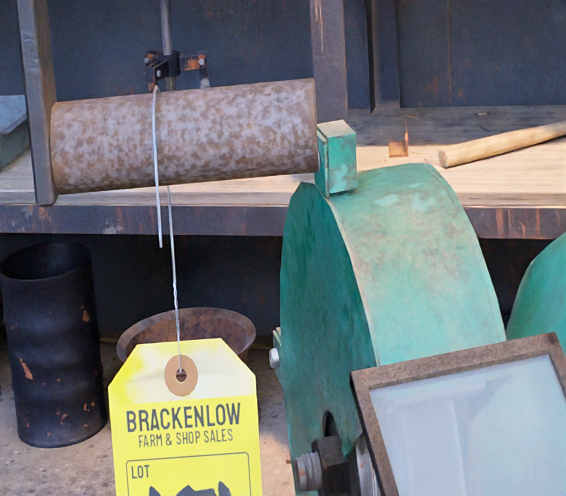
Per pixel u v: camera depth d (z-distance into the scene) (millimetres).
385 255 623
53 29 2703
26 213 2318
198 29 2613
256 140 508
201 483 563
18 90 2762
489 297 613
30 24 504
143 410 560
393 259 622
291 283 757
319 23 2073
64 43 2704
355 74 2544
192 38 2621
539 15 2417
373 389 574
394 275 617
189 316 2600
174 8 2616
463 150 2174
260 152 510
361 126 2427
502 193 2066
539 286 710
